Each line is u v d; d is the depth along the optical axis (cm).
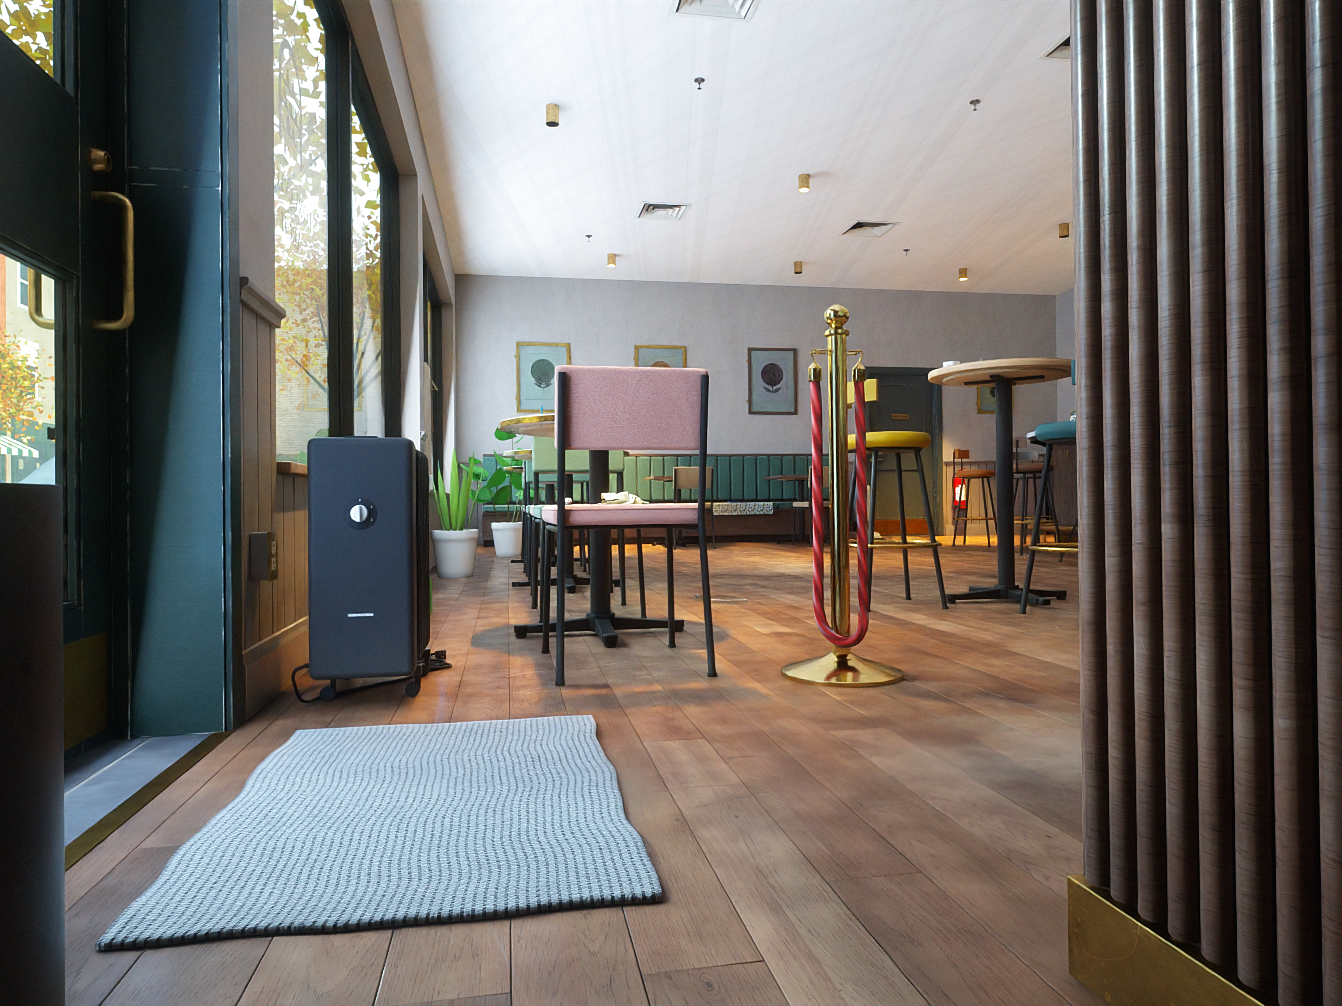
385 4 423.5
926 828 118.7
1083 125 79.3
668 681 218.6
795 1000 78.2
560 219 793.7
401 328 568.8
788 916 94.0
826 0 451.5
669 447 226.2
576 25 472.4
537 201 745.9
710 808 127.5
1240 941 63.0
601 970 83.7
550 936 90.3
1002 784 136.8
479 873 104.6
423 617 211.6
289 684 219.8
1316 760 58.5
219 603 173.7
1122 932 74.7
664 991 79.8
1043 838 114.8
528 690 209.9
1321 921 58.2
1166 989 69.7
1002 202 761.8
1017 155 658.0
